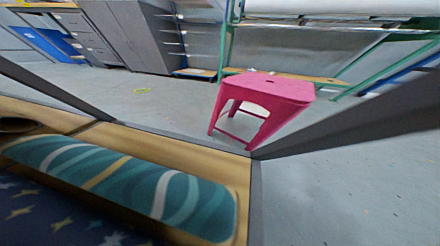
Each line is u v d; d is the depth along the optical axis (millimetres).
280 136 646
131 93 1030
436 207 381
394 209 368
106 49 1370
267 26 817
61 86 1064
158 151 298
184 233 172
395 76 1150
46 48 1721
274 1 696
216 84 1424
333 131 104
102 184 157
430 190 431
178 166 266
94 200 200
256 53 1339
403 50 989
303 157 527
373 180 451
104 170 173
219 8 976
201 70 1614
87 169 172
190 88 1250
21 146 199
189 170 259
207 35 1200
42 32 1519
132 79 1397
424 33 685
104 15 999
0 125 326
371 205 374
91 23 1111
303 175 450
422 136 738
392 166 516
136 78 1445
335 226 322
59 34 1652
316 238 299
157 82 1358
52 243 116
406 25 810
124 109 787
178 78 1575
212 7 974
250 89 224
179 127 657
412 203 387
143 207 142
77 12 1047
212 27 1216
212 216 134
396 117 69
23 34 1558
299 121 800
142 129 389
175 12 1155
